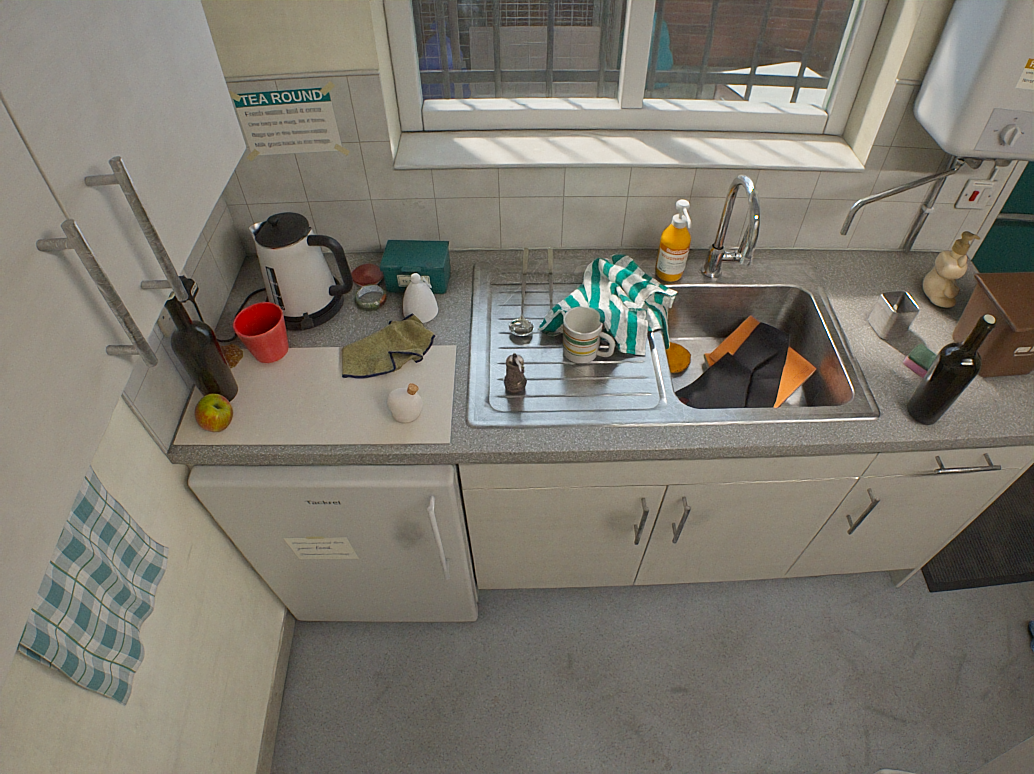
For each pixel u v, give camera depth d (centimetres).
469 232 157.0
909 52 123.1
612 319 133.7
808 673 178.3
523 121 149.3
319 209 150.4
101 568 86.6
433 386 131.6
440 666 180.8
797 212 153.8
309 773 160.7
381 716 171.3
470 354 137.3
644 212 153.5
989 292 126.4
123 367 60.1
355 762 163.0
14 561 44.0
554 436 124.0
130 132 60.5
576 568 171.2
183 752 118.7
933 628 185.4
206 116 77.0
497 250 160.8
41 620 75.1
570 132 150.4
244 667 151.8
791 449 123.6
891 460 134.1
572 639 186.3
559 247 160.8
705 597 194.5
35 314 47.5
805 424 125.8
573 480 135.7
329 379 132.7
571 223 155.6
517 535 155.0
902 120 134.3
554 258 158.8
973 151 118.3
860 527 159.0
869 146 140.5
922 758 160.7
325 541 142.8
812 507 149.1
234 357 136.4
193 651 127.2
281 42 120.5
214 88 78.8
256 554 148.4
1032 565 197.0
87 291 54.4
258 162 140.0
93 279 50.2
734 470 134.6
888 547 169.9
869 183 147.2
